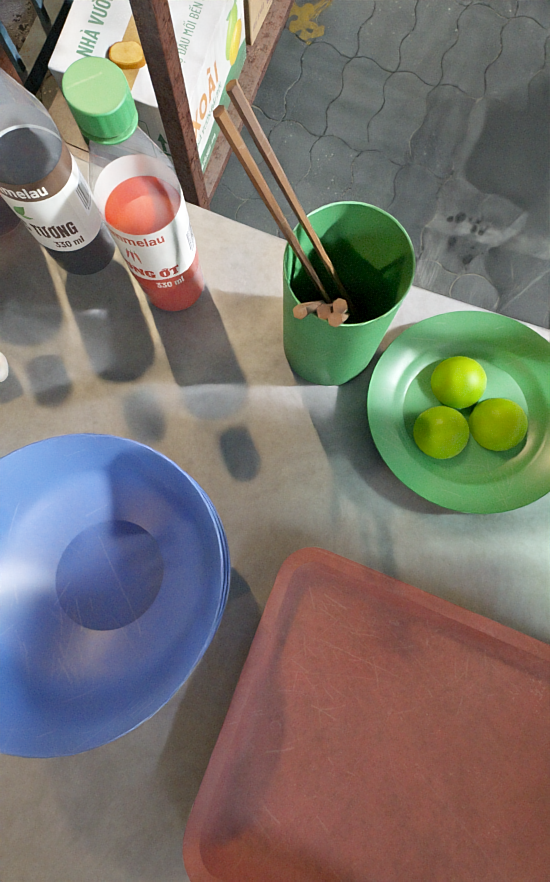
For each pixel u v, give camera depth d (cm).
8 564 35.4
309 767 39.0
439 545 42.6
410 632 40.9
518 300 127.6
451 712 39.8
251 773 38.9
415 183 134.2
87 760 39.3
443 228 131.7
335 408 45.0
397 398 44.2
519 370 44.8
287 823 38.3
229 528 42.8
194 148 101.1
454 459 43.6
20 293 47.1
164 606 35.8
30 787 39.0
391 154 135.9
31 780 39.1
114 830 38.5
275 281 47.6
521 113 138.1
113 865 38.1
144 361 45.9
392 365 44.1
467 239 131.0
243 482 43.6
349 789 38.7
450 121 137.8
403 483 41.5
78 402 45.0
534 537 42.8
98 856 38.2
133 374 45.6
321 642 40.7
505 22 143.3
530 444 43.5
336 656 40.5
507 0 144.6
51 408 44.9
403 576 42.1
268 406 45.1
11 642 34.2
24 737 29.5
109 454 34.1
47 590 36.4
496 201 133.1
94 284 47.4
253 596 41.7
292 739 39.3
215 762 37.0
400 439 43.1
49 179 36.7
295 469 43.9
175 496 35.5
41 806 38.8
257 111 138.3
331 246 38.9
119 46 101.8
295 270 39.0
